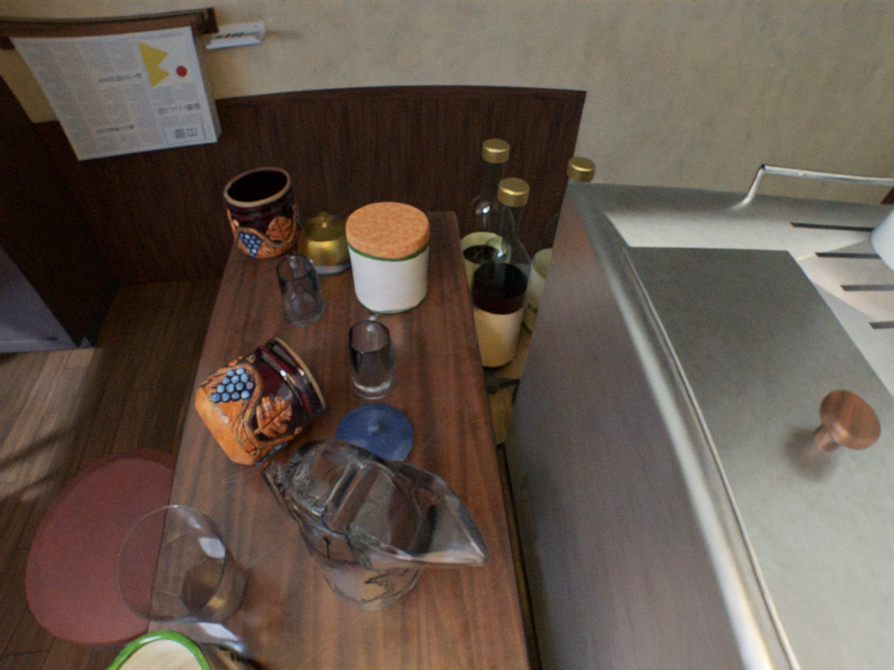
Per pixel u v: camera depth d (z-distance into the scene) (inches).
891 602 6.01
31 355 68.94
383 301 21.80
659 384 8.91
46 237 58.96
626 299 10.29
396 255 19.89
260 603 14.11
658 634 8.34
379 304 21.97
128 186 65.63
